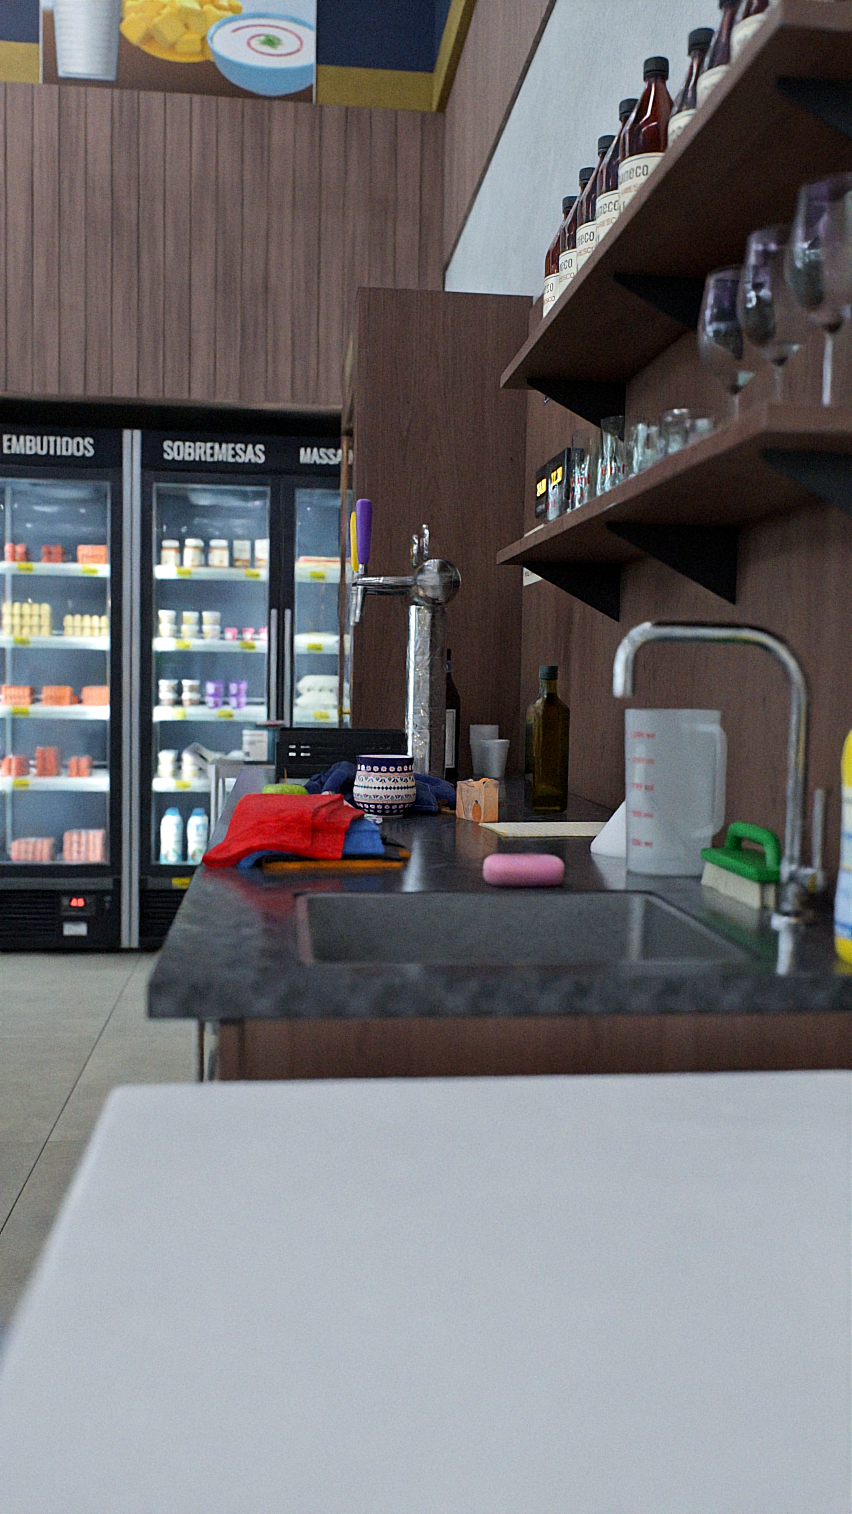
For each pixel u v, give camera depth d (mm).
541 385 2037
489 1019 926
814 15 925
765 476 1157
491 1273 591
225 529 5440
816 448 1013
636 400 1989
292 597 4902
